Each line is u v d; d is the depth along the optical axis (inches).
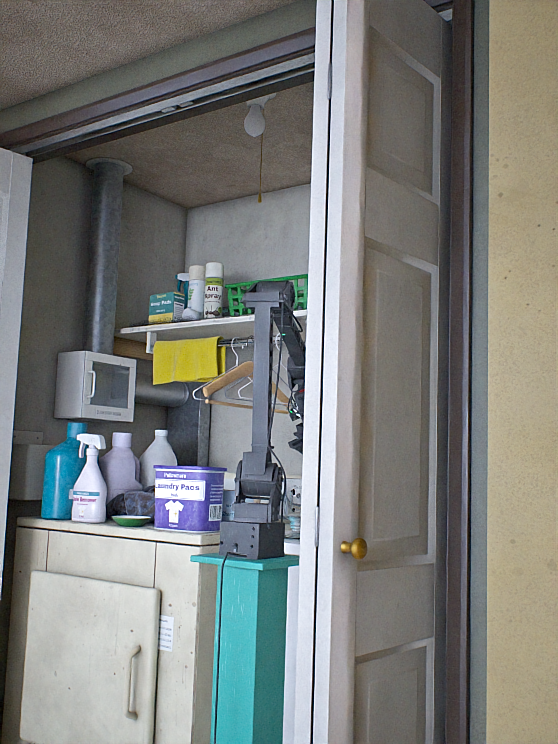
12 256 90.35
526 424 43.18
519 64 45.80
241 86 75.38
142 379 112.89
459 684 54.63
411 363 55.69
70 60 82.45
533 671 41.49
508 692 42.09
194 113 82.14
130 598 81.95
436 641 56.03
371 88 53.81
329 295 49.92
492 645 42.86
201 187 118.58
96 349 106.36
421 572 55.02
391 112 55.37
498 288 44.97
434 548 56.55
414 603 54.15
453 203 59.28
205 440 119.32
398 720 52.24
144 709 79.15
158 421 121.31
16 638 93.24
